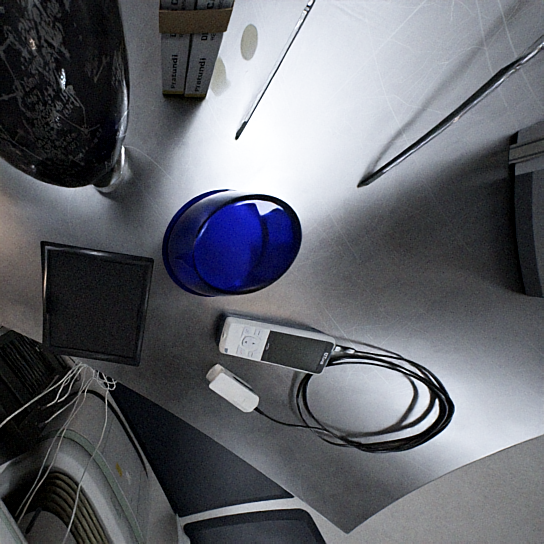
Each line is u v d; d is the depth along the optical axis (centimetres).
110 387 138.2
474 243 23.3
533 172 21.3
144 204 24.6
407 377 27.3
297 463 32.3
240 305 26.9
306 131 21.7
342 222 23.4
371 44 20.4
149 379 31.7
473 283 24.2
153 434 144.1
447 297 24.7
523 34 20.2
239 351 25.4
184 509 156.2
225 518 154.3
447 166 22.0
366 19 20.1
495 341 25.5
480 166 21.9
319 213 23.3
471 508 129.8
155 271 26.8
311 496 33.4
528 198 21.8
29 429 99.3
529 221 22.2
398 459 30.2
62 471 100.9
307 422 30.5
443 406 26.8
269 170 22.6
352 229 23.5
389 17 20.1
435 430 27.7
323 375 28.3
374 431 29.6
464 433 28.4
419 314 25.3
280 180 22.8
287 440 31.6
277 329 24.4
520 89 20.8
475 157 21.8
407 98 21.0
